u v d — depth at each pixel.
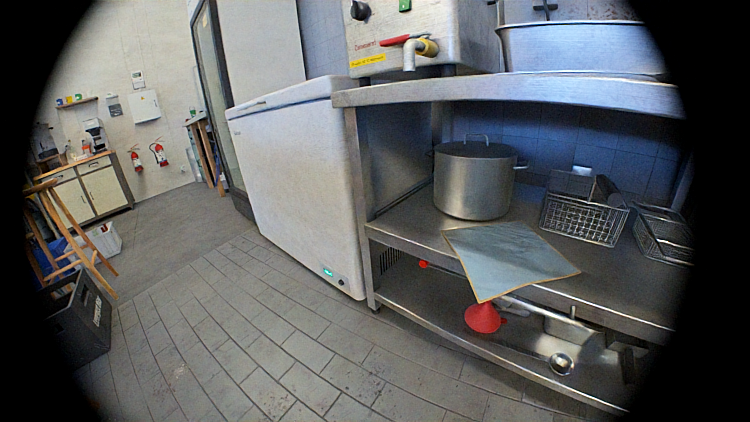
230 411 0.532
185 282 1.108
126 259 1.348
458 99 0.338
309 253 1.022
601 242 0.427
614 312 0.264
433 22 0.318
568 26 0.253
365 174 0.616
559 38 0.272
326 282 1.063
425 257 0.528
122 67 2.144
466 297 0.720
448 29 0.309
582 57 0.262
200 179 3.206
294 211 0.957
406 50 0.292
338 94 0.507
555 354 0.453
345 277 0.872
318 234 0.886
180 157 3.101
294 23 1.329
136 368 0.618
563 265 0.393
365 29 0.404
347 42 0.446
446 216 0.643
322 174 0.710
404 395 0.571
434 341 0.725
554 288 0.343
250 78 1.246
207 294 1.021
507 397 0.504
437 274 0.842
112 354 0.652
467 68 0.400
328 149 0.642
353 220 0.732
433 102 1.047
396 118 0.773
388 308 0.888
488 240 0.512
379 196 0.804
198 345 0.749
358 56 0.444
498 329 0.587
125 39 2.044
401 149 0.838
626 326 0.252
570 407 0.419
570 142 0.711
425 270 0.872
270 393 0.595
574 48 0.264
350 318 0.861
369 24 0.394
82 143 1.946
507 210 0.606
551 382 0.413
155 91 2.576
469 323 0.616
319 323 0.849
